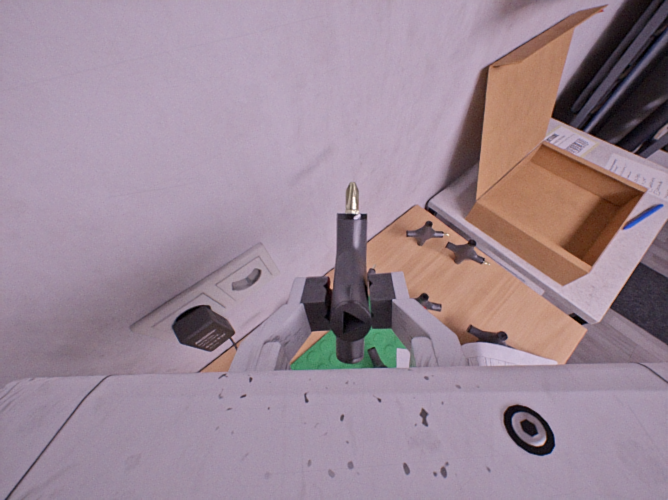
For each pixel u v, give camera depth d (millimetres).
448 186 612
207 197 207
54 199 144
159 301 247
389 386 56
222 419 53
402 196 487
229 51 153
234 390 58
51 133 126
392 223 534
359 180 345
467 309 436
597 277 483
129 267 202
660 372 53
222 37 146
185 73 146
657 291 1352
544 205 572
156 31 127
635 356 1196
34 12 102
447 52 291
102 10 112
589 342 1231
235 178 213
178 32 133
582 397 50
